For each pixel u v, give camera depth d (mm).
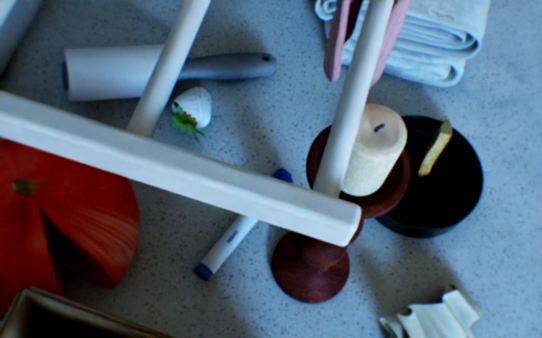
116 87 702
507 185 749
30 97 740
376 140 435
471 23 699
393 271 697
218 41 792
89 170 599
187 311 661
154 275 673
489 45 825
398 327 640
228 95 764
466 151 735
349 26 459
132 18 794
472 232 723
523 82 807
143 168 279
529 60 821
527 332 684
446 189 731
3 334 453
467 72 806
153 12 800
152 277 672
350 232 274
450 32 718
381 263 699
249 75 757
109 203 594
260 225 704
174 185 284
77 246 589
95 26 785
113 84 699
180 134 738
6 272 557
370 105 452
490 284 701
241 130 747
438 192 729
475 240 719
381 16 322
